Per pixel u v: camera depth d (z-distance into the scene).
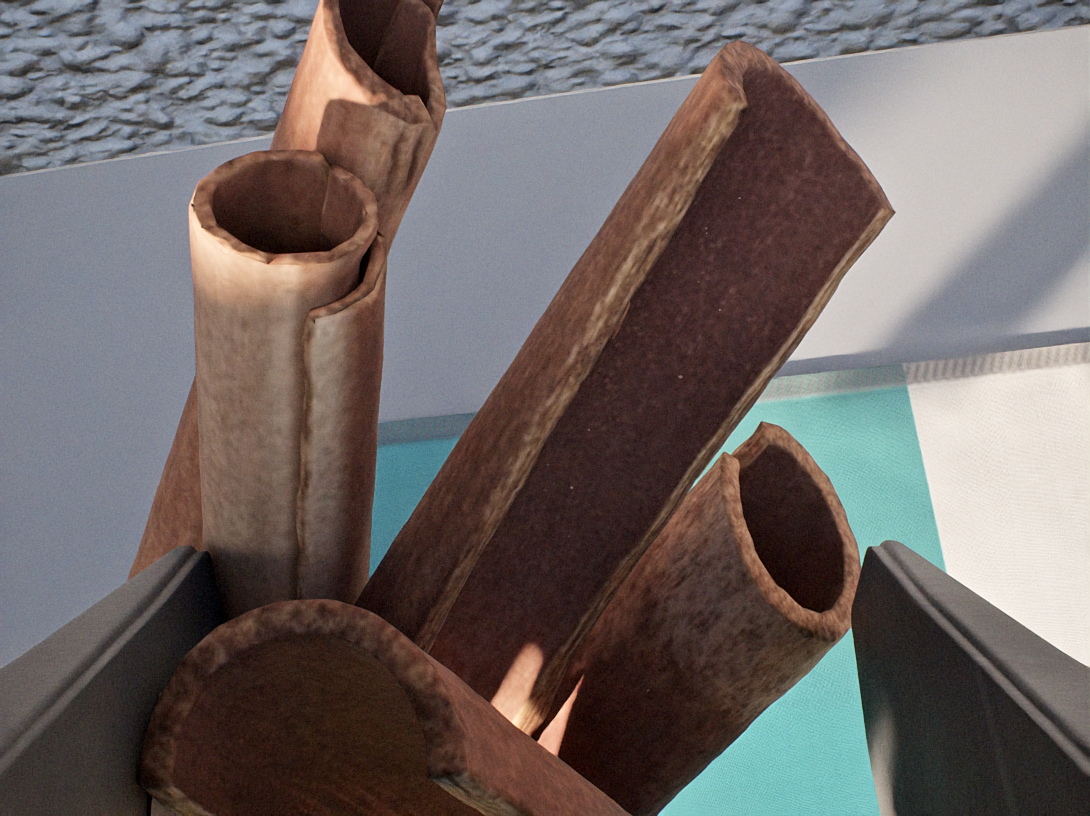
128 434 0.283
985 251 0.294
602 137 0.302
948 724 0.122
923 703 0.128
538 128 0.303
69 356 0.288
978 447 0.279
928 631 0.126
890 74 0.307
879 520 0.275
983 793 0.113
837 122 0.303
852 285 0.291
